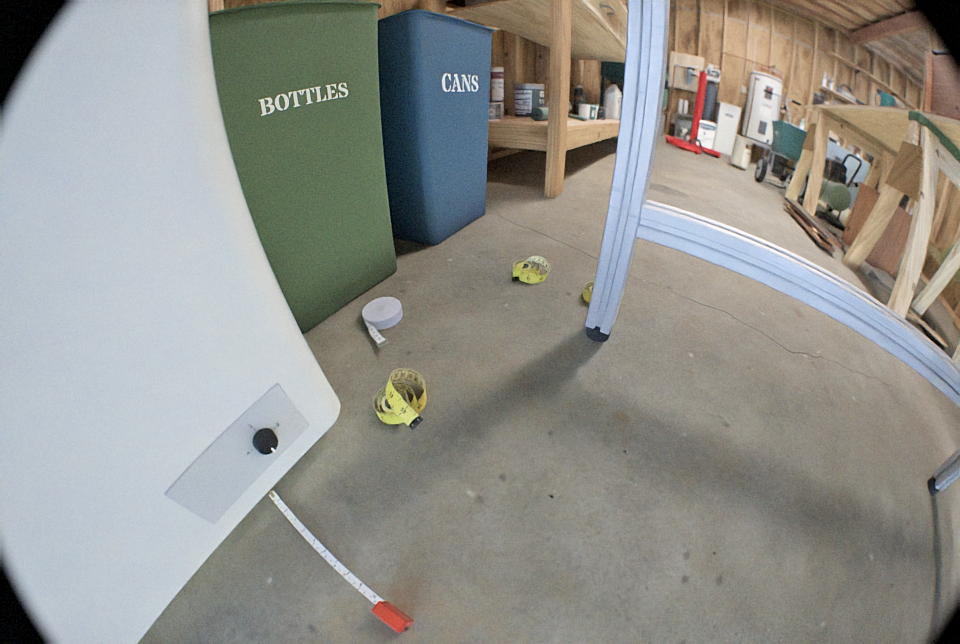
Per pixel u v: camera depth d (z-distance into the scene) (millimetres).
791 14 1505
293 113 307
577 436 348
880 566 112
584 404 381
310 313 486
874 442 252
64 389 67
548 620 202
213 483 186
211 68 100
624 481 301
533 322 504
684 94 3619
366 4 278
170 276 130
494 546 259
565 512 281
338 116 366
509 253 685
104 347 95
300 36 244
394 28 383
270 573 215
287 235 392
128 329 110
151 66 59
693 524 253
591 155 1748
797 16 1454
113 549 86
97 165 60
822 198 1584
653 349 450
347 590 218
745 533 230
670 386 395
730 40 2537
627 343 462
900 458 206
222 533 197
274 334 220
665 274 621
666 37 194
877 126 506
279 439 248
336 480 306
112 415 103
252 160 295
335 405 315
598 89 2683
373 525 271
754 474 280
